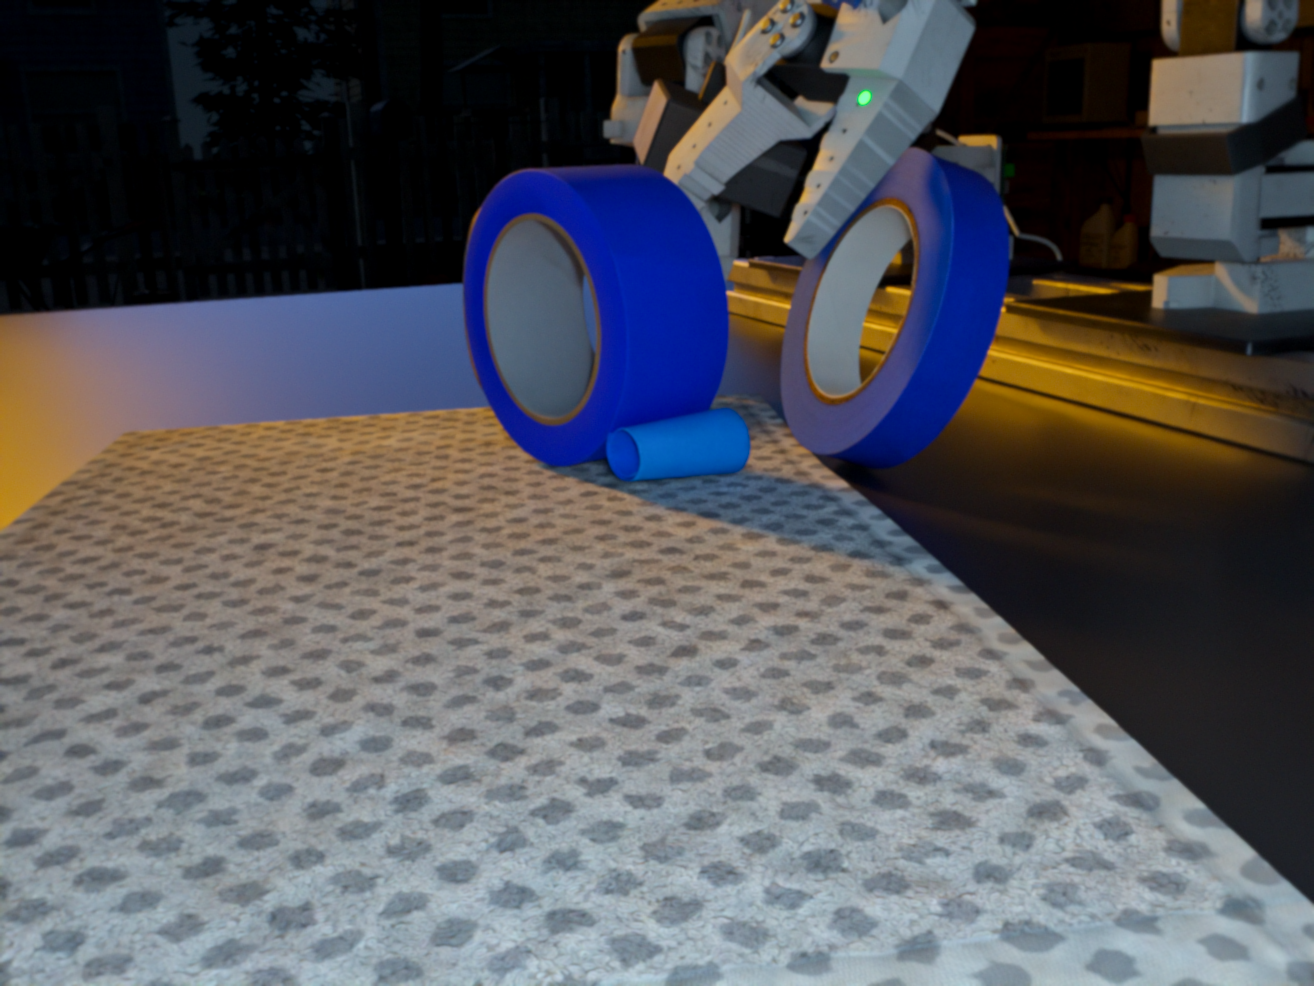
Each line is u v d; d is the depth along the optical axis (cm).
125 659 33.0
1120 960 19.8
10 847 24.1
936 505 45.9
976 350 45.2
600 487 48.2
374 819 24.7
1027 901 21.4
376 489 49.0
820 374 52.6
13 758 27.7
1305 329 52.6
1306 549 39.9
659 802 25.0
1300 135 54.9
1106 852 22.8
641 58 63.7
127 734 28.7
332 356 84.1
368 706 29.8
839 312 54.1
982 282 44.9
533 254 52.4
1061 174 410.8
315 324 100.2
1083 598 36.3
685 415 48.2
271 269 806.4
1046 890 21.7
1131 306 61.1
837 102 48.2
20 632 35.2
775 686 30.2
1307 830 24.0
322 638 34.1
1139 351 57.7
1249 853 22.6
